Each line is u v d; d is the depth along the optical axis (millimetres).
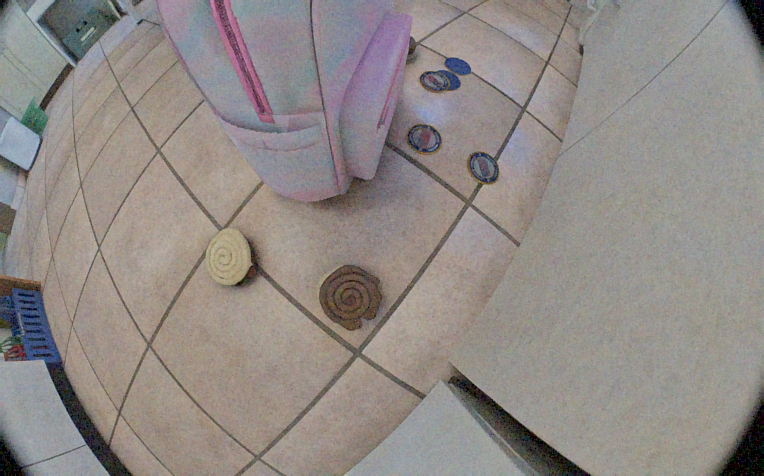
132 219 414
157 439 283
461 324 389
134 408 297
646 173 121
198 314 376
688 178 69
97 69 605
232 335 371
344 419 343
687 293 50
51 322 303
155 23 659
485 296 401
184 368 346
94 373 300
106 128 485
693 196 63
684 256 61
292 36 129
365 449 327
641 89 151
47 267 350
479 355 225
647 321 72
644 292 84
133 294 373
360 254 414
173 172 446
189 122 477
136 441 265
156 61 555
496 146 475
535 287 217
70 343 304
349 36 181
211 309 380
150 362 339
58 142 486
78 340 316
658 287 74
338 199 436
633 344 73
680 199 75
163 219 417
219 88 179
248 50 134
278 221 424
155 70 541
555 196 291
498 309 259
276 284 399
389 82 260
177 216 420
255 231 418
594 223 176
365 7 183
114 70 574
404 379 364
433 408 230
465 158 464
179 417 313
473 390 358
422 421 224
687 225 64
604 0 369
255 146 241
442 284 405
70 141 481
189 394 333
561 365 119
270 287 396
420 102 494
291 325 382
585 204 207
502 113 499
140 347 344
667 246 78
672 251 72
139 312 364
